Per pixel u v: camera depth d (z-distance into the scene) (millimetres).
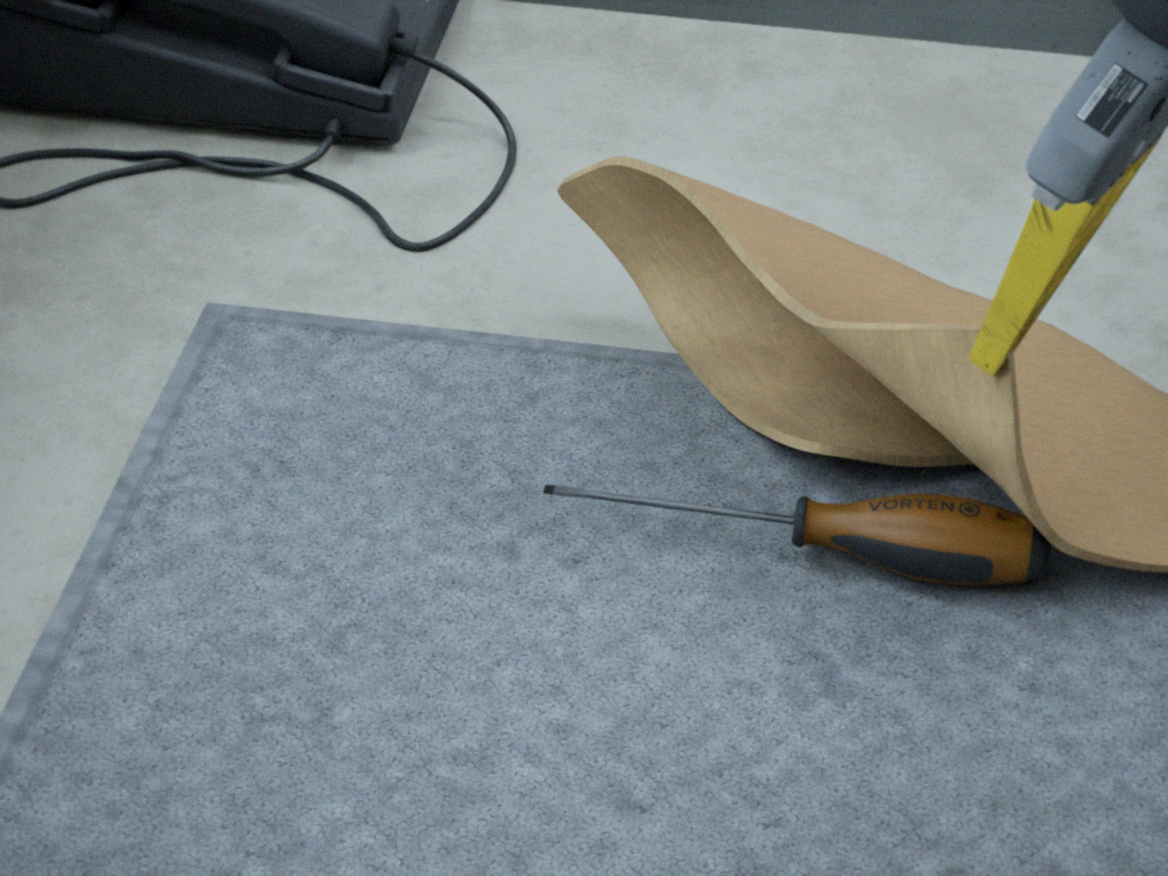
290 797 832
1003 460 875
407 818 826
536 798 835
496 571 930
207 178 1161
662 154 1191
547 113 1220
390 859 811
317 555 935
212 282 1090
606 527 954
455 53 1267
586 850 817
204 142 1187
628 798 837
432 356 1042
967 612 920
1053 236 797
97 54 1172
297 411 1008
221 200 1145
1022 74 1267
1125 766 856
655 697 877
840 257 985
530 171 1175
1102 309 1094
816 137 1209
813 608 919
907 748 860
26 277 1089
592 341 1062
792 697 879
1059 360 981
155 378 1031
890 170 1186
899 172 1184
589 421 1008
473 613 911
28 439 994
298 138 1193
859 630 910
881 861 817
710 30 1296
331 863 809
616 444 997
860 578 934
